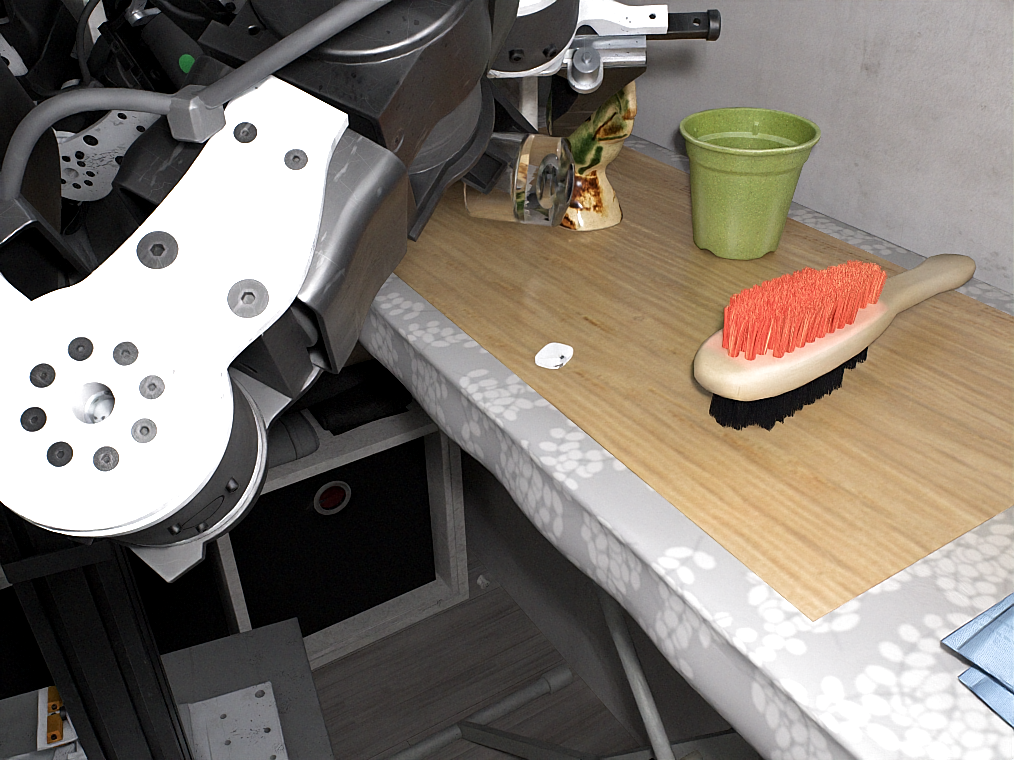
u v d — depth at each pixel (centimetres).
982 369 53.5
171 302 22.3
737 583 39.9
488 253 68.1
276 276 22.7
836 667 36.1
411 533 152.8
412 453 145.1
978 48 61.7
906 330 57.4
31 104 27.5
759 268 65.1
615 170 81.8
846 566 40.5
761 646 37.1
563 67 42.4
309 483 137.1
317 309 23.5
